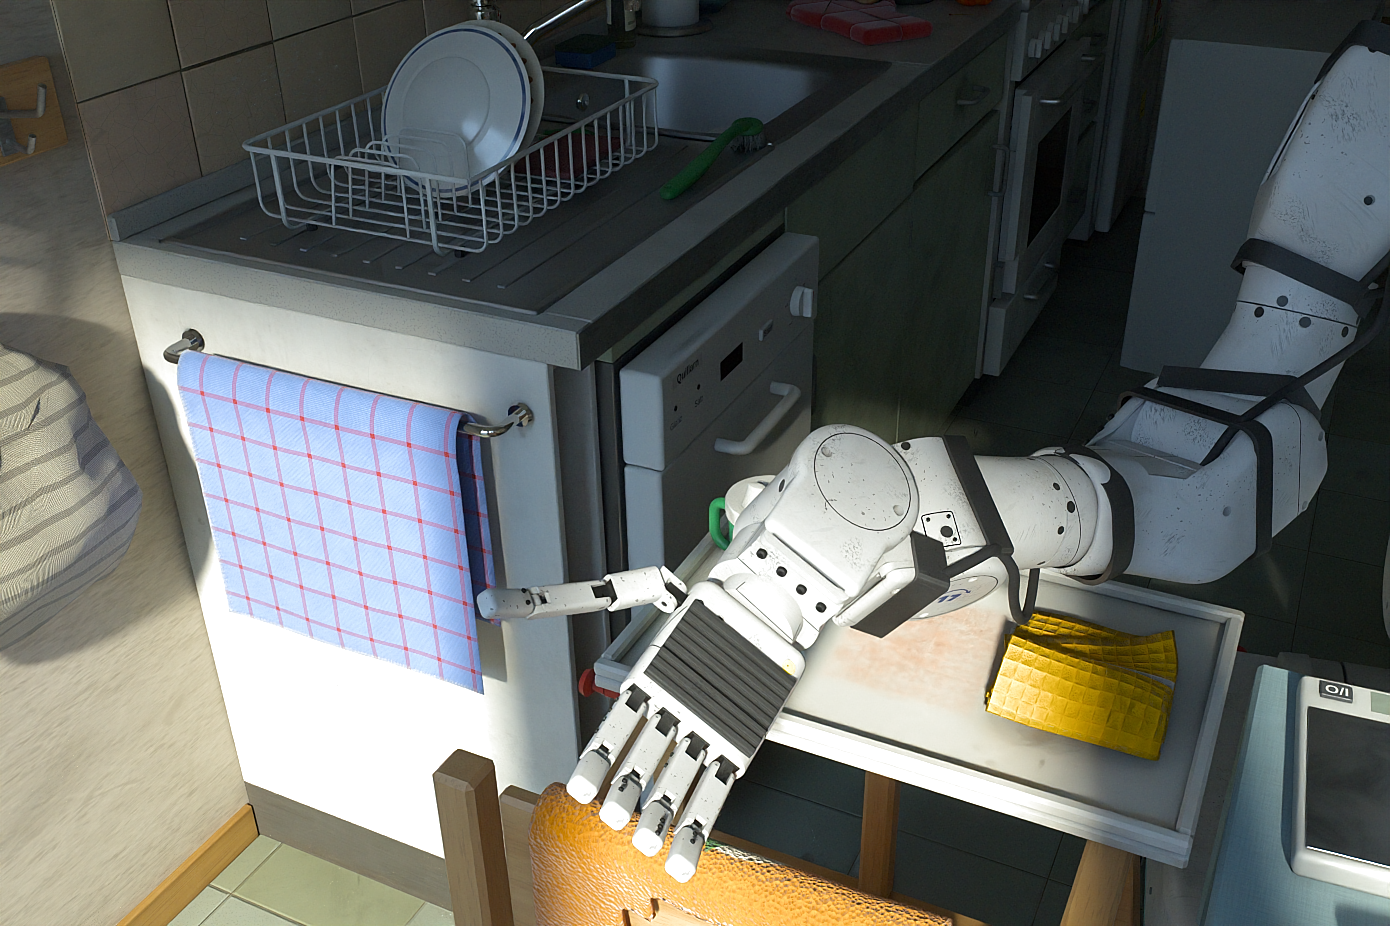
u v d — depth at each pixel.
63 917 1.649
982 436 2.929
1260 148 2.837
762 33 2.325
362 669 1.655
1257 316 0.987
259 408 1.412
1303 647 2.279
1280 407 0.944
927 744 0.987
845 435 0.799
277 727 1.797
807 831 1.934
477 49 1.527
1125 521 0.903
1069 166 3.130
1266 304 0.981
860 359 2.155
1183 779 0.952
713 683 0.723
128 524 1.487
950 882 1.848
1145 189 4.232
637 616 1.108
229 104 1.609
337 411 1.366
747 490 1.105
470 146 1.516
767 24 2.385
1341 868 0.871
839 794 1.997
